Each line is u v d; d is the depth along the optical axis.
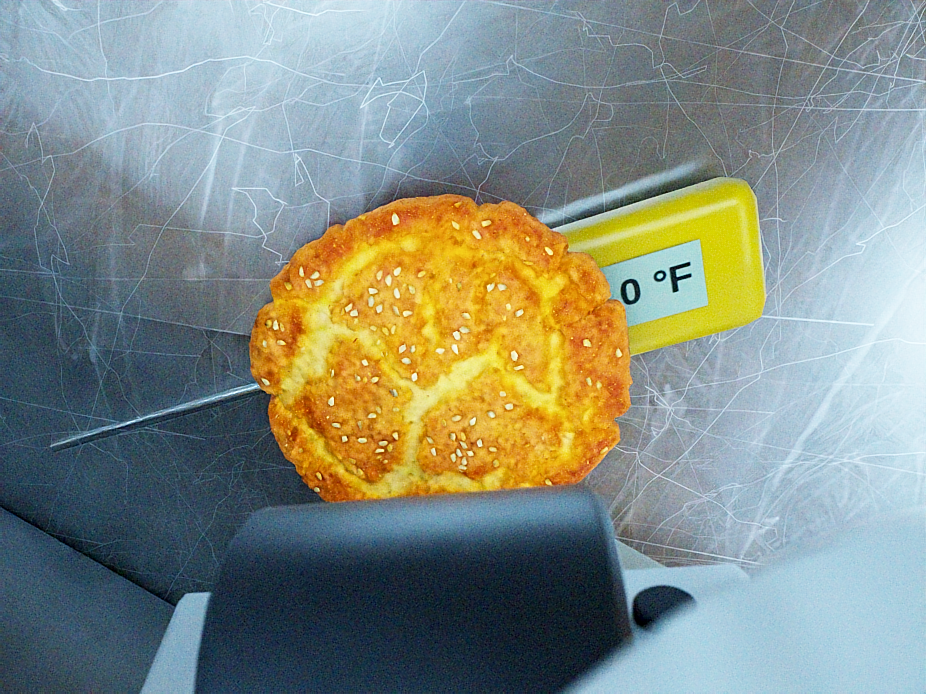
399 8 0.201
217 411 0.254
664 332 0.211
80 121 0.220
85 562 0.273
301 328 0.218
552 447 0.215
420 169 0.217
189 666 0.094
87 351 0.249
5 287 0.242
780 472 0.245
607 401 0.207
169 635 0.099
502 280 0.198
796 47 0.197
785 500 0.249
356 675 0.062
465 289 0.201
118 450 0.263
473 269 0.199
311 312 0.216
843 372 0.230
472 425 0.217
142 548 0.279
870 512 0.248
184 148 0.220
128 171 0.224
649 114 0.206
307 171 0.220
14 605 0.232
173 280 0.237
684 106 0.204
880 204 0.210
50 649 0.225
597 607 0.060
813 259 0.217
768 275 0.220
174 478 0.266
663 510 0.254
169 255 0.233
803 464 0.243
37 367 0.253
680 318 0.209
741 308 0.206
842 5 0.192
